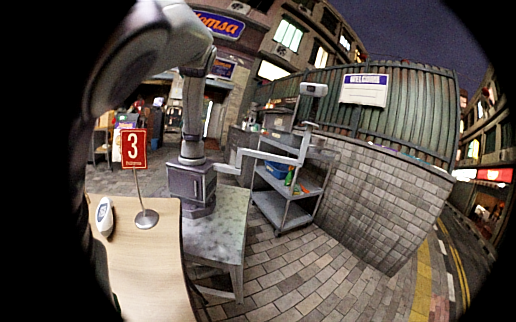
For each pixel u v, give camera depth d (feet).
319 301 1.863
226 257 1.044
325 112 5.129
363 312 1.413
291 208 4.870
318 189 4.322
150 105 11.057
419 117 2.394
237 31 7.524
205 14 4.362
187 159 1.263
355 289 2.157
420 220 2.131
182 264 0.392
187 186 1.300
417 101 2.380
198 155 1.380
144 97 9.593
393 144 3.145
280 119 6.598
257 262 2.701
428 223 1.921
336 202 4.312
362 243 3.400
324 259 3.241
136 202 0.513
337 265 3.034
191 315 0.168
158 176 4.301
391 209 2.860
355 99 3.874
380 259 2.806
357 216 3.673
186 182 1.284
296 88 6.613
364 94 3.590
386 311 1.231
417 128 2.494
